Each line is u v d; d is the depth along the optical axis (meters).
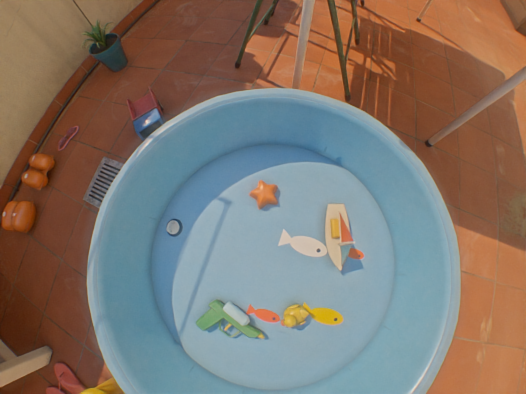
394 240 0.580
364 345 0.506
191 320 0.539
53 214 0.646
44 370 0.476
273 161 0.672
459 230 0.603
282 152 0.681
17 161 0.654
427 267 0.447
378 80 0.794
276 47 0.852
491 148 0.699
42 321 0.528
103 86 0.826
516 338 0.475
